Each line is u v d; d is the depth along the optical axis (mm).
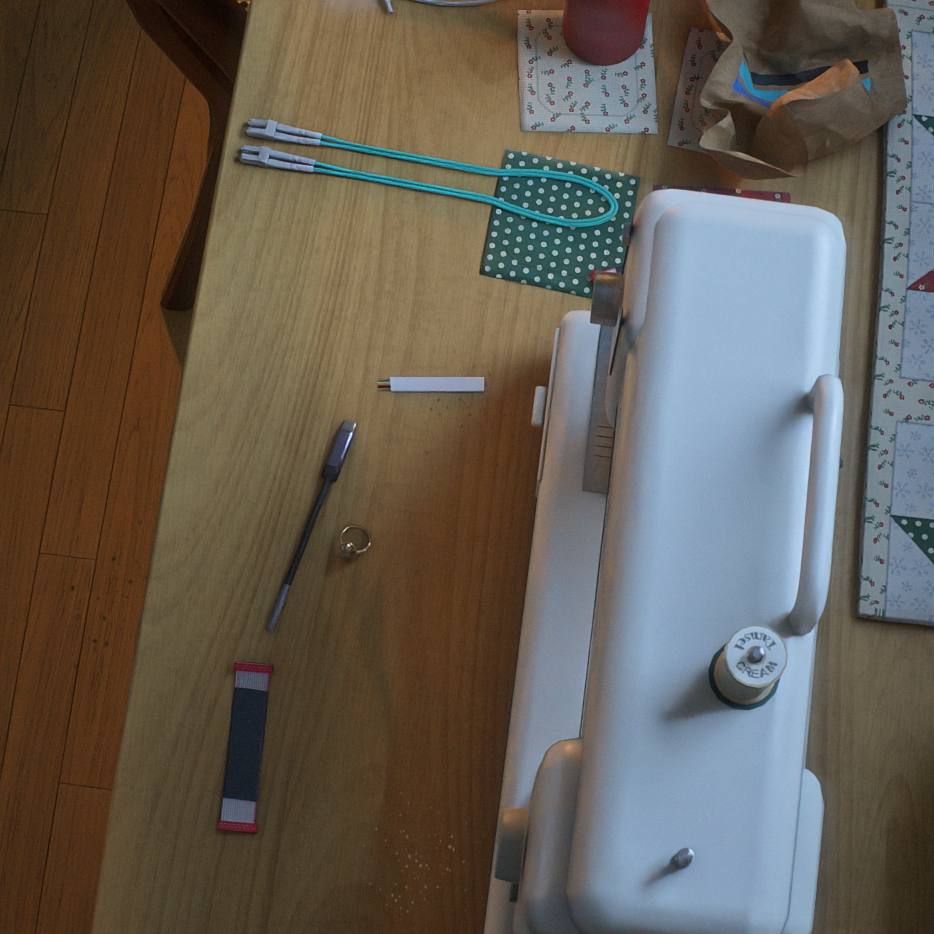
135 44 2297
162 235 2235
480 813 1313
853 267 1417
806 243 1103
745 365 1083
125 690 2100
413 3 1467
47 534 2143
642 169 1434
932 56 1451
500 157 1435
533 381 1391
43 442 2170
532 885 1042
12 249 2228
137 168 2256
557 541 1284
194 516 1363
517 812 1103
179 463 1373
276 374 1390
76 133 2266
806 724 1052
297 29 1460
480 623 1346
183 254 2092
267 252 1414
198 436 1378
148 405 2182
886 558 1351
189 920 1292
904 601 1344
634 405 1085
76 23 2303
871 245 1422
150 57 2293
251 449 1376
